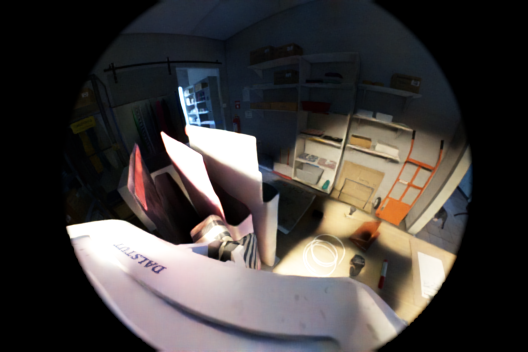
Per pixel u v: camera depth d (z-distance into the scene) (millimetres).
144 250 53
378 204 1429
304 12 1014
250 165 178
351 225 532
